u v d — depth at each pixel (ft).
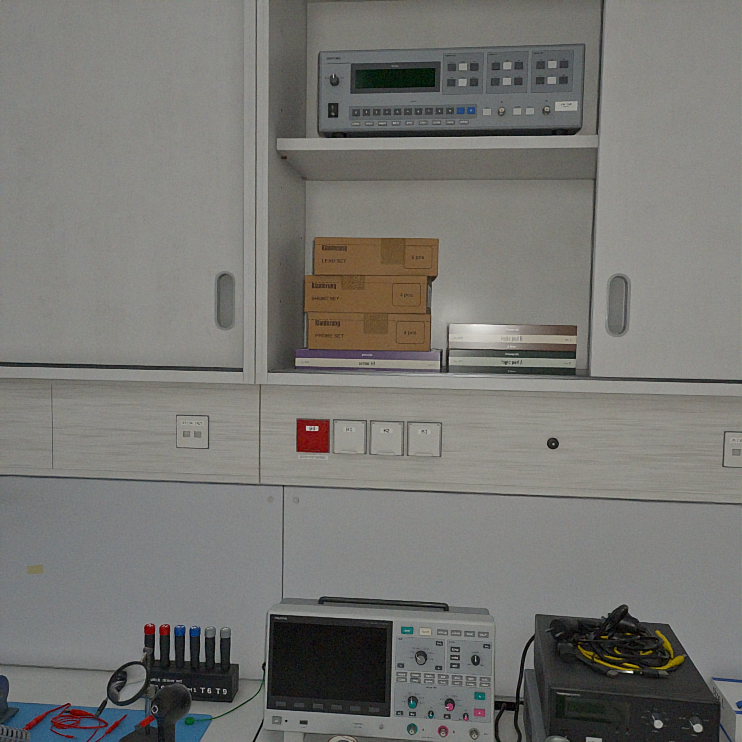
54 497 4.713
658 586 4.357
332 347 3.969
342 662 3.930
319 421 3.871
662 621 4.368
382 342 3.943
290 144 3.882
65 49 3.894
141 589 4.694
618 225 3.599
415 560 4.497
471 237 4.638
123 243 3.932
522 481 3.809
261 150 3.735
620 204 3.592
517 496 4.407
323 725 3.922
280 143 3.887
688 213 3.562
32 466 4.083
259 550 4.596
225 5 3.792
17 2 3.903
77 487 4.692
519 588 4.443
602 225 3.607
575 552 4.394
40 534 4.739
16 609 4.791
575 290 4.594
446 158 4.018
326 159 4.090
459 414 3.820
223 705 4.352
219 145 3.844
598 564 4.384
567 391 3.658
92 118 3.904
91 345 3.989
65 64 3.899
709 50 3.504
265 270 3.775
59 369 3.925
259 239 3.767
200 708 4.316
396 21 4.597
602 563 4.381
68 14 3.879
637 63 3.541
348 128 3.907
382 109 3.880
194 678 4.387
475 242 4.638
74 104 3.909
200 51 3.821
